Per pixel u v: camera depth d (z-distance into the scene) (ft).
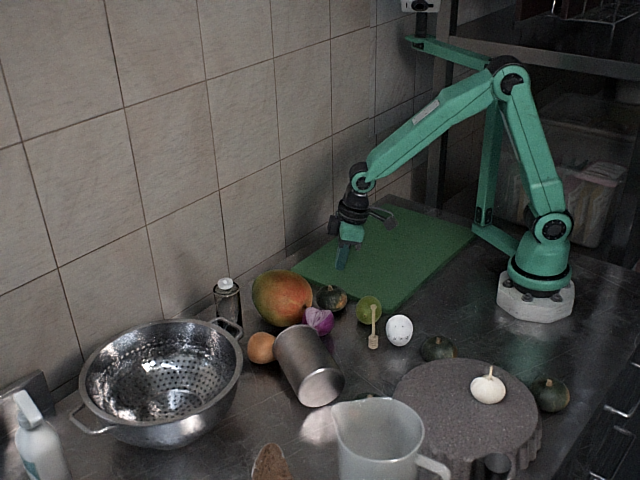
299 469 3.812
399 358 4.608
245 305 5.186
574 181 6.200
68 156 4.080
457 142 8.136
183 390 4.292
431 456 3.725
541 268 4.767
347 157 6.408
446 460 3.687
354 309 5.105
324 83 5.776
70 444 4.017
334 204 6.493
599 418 4.423
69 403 4.316
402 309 5.089
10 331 4.157
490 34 5.785
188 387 4.301
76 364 4.648
